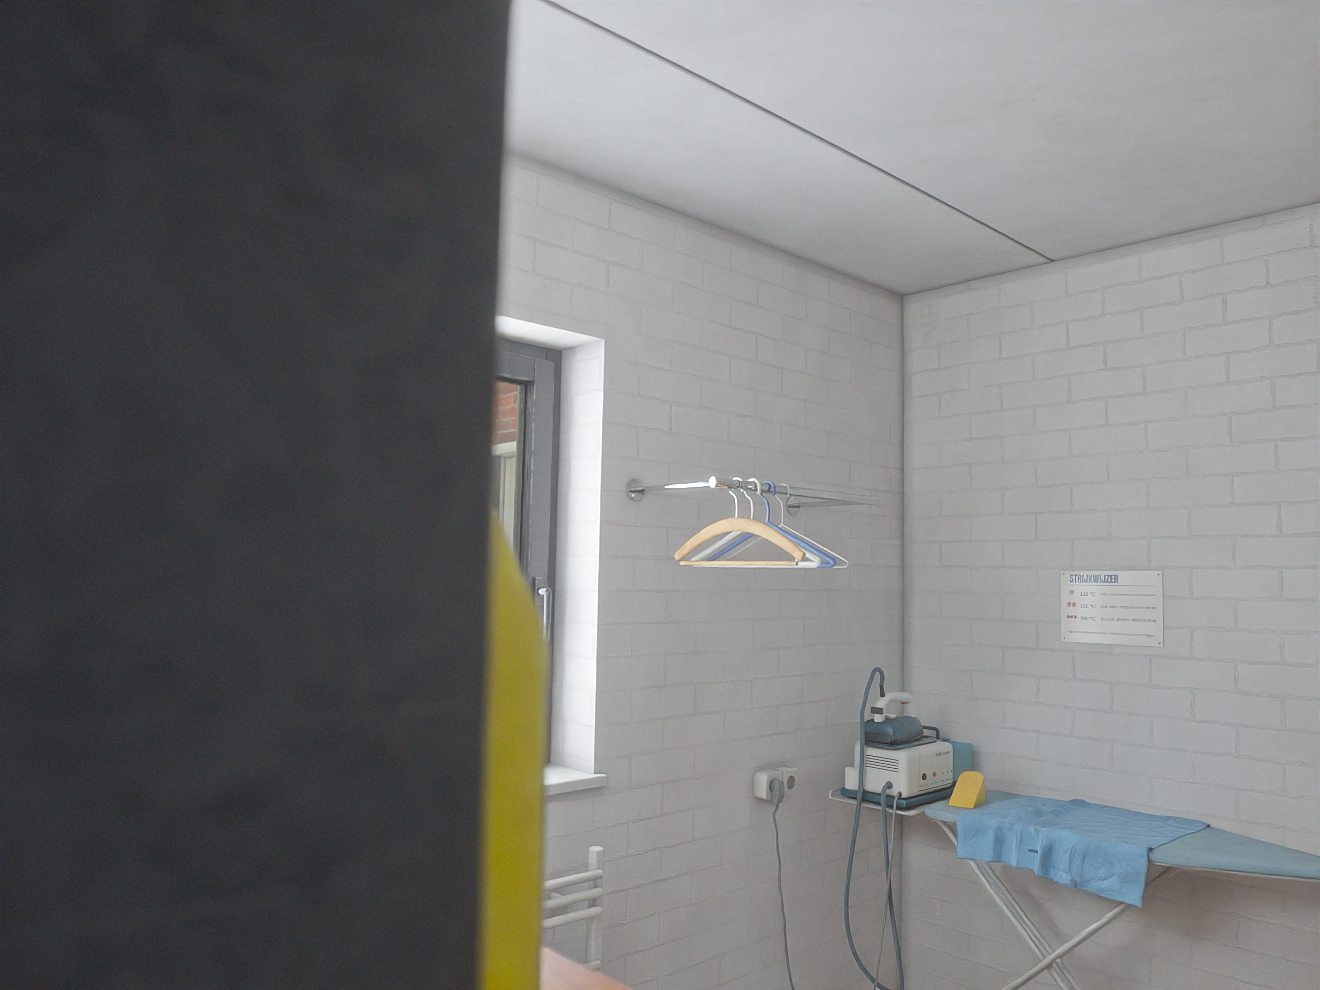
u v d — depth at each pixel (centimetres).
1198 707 251.1
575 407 246.4
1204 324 257.0
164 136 17.3
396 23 20.7
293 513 18.7
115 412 16.6
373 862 19.4
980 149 216.3
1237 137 204.4
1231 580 247.5
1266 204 240.1
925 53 176.8
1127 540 268.8
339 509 19.3
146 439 16.9
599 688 232.9
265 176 18.6
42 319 15.8
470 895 20.8
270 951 17.8
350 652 19.3
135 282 16.9
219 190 18.0
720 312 268.6
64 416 16.0
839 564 299.4
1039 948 250.5
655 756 244.0
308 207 19.2
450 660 20.8
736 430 270.6
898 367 327.3
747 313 276.3
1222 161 216.7
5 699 15.2
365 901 19.2
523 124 209.5
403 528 20.3
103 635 16.2
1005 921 286.4
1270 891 234.1
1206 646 250.9
